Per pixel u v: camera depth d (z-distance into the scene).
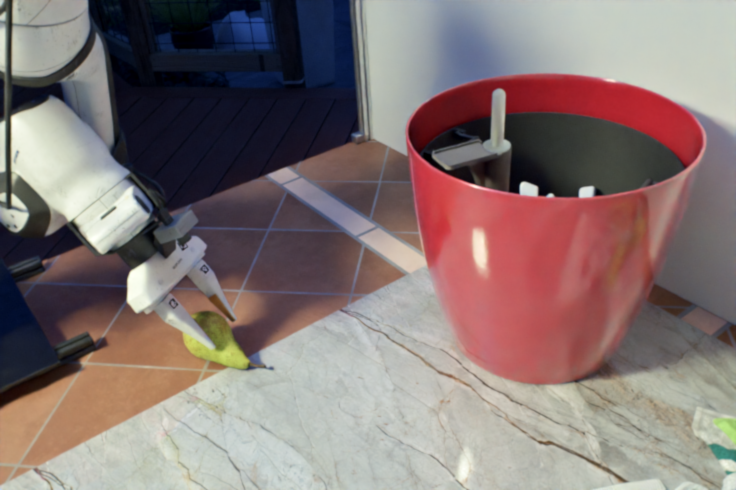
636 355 0.836
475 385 0.814
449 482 0.707
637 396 0.784
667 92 0.823
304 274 1.018
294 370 0.854
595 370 0.808
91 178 0.770
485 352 0.794
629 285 0.697
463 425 0.766
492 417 0.773
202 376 0.858
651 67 0.827
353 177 1.249
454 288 0.753
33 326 0.919
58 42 0.672
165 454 0.761
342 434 0.767
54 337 0.938
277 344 0.895
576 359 0.765
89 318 0.967
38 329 0.913
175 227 0.770
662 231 0.671
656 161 0.799
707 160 0.814
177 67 3.625
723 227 0.831
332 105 3.363
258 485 0.720
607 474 0.702
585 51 0.894
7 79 0.601
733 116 0.769
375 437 0.761
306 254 1.060
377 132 1.353
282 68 3.521
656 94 0.788
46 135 0.750
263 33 4.872
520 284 0.688
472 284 0.723
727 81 0.760
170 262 0.822
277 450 0.755
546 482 0.699
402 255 1.041
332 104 3.362
